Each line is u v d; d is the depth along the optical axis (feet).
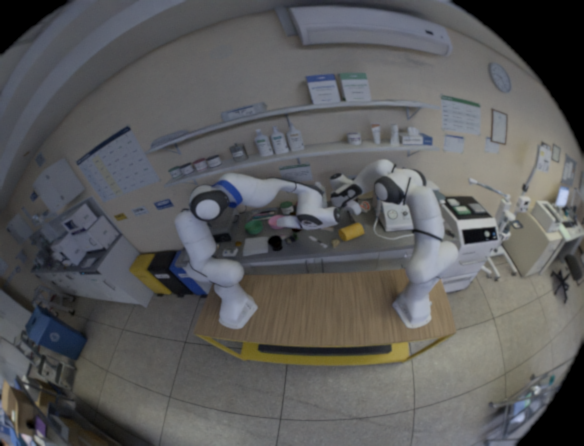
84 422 2.934
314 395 3.907
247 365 4.987
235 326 3.174
